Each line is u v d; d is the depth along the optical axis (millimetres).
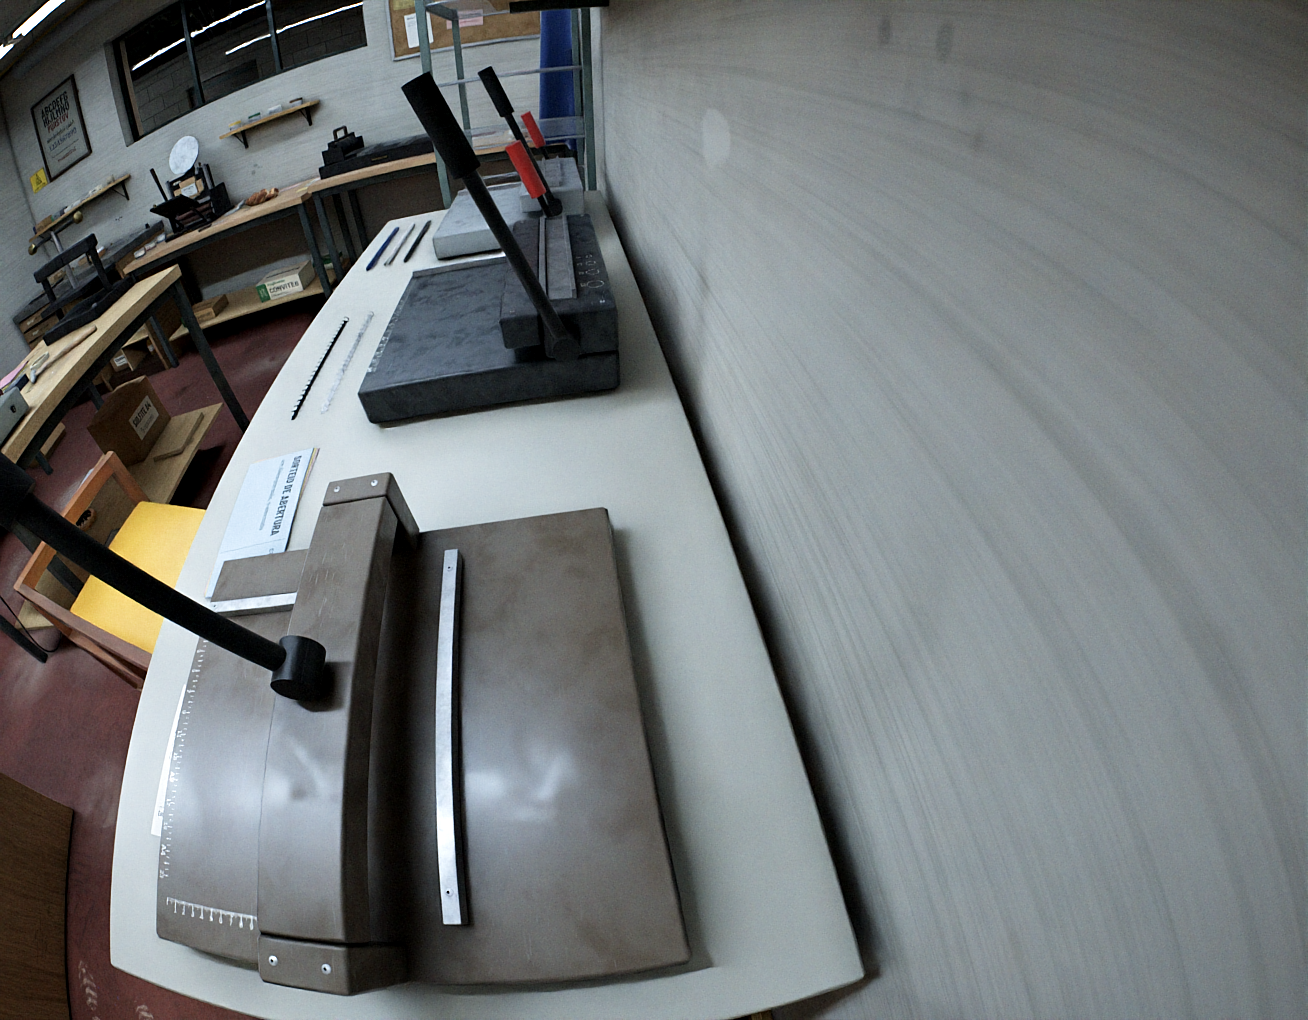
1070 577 136
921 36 134
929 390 199
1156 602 102
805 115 240
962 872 190
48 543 131
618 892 259
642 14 548
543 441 571
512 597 396
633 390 635
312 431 592
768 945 262
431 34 1979
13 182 1217
